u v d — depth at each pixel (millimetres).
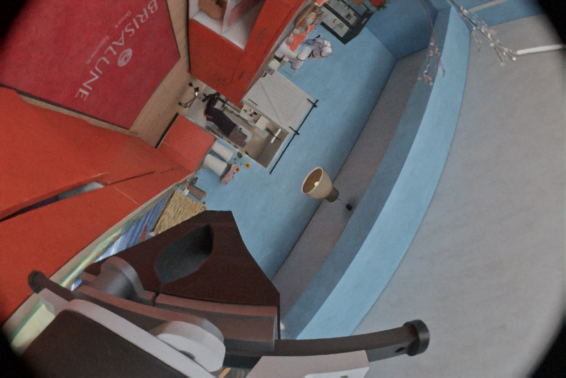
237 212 4494
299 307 2431
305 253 4484
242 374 642
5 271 91
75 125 791
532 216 1159
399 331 50
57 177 328
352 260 2209
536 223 1087
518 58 1640
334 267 2377
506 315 975
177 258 95
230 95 2624
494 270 1348
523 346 620
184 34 1675
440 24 2764
